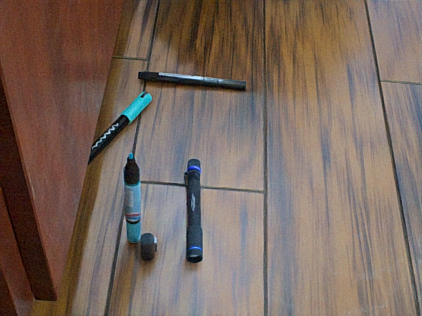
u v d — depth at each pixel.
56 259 0.488
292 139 0.773
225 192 0.715
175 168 0.732
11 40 0.327
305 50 0.880
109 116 0.777
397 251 0.680
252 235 0.681
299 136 0.777
